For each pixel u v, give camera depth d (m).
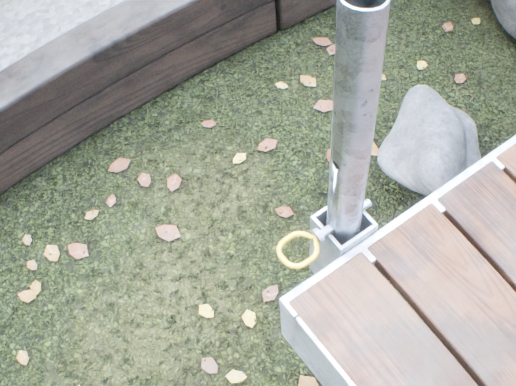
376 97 0.614
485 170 0.906
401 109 1.447
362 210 0.835
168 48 1.562
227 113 1.658
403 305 0.830
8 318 1.467
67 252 1.526
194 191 1.566
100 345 1.422
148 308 1.449
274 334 1.402
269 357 1.376
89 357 1.412
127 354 1.409
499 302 0.821
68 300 1.473
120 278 1.485
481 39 1.722
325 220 0.907
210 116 1.658
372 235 0.876
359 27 0.514
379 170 1.550
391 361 0.801
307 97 1.661
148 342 1.416
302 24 1.778
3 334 1.452
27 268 1.518
